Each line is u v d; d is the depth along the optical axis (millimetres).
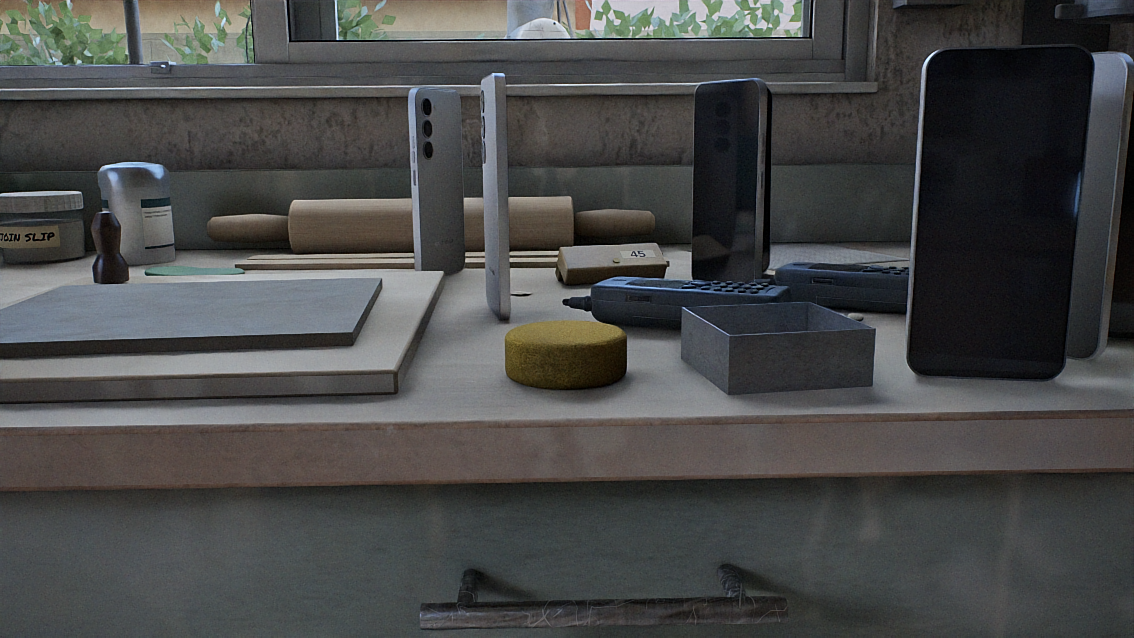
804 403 439
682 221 1065
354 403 447
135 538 455
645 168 1052
